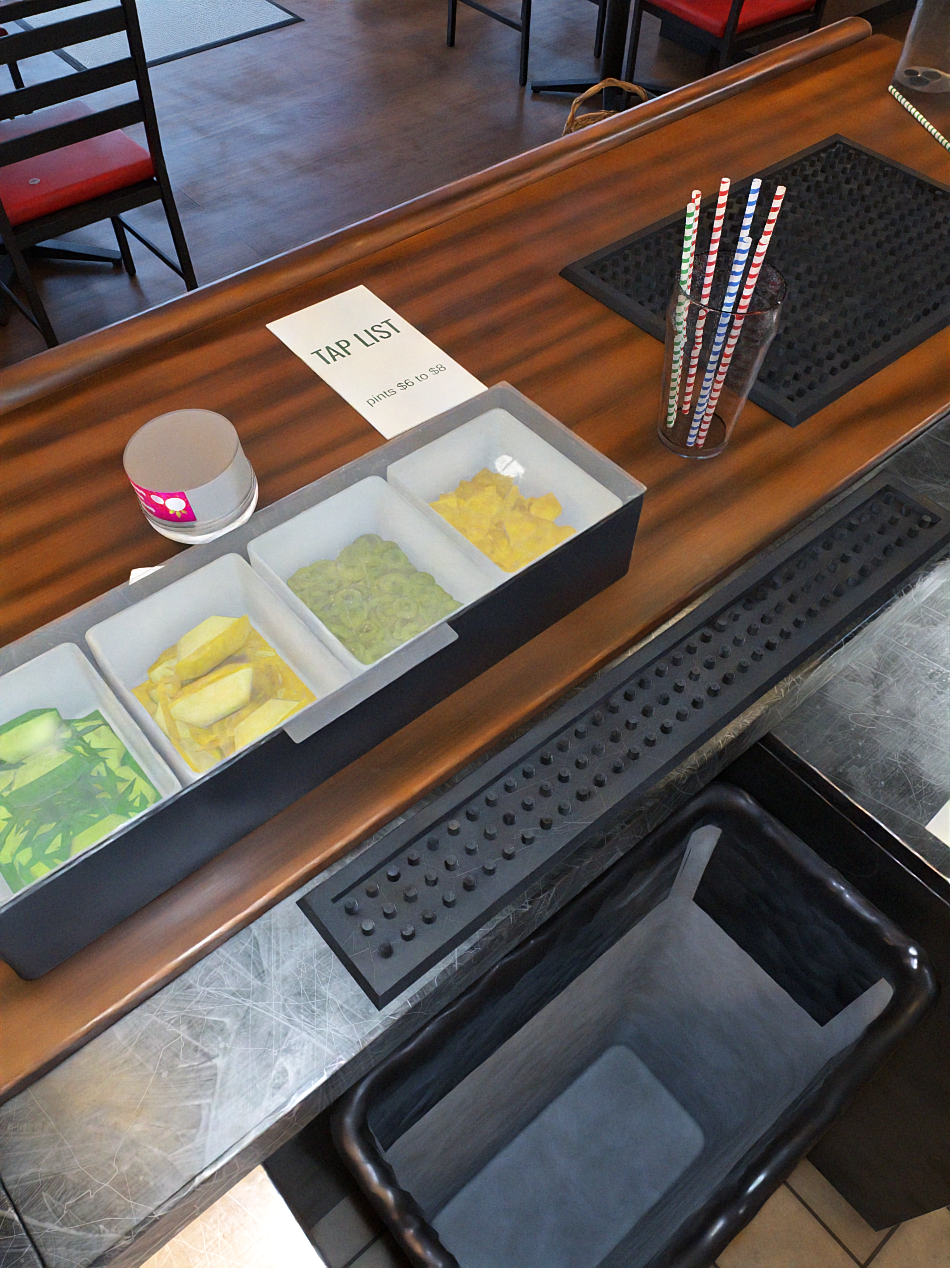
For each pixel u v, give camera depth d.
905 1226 1.430
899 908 0.976
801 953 1.036
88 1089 0.538
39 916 0.521
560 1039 1.261
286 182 3.146
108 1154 0.519
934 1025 1.035
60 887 0.517
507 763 0.655
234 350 0.911
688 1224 0.919
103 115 2.113
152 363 0.897
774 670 0.705
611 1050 1.563
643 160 1.138
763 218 1.065
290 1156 1.085
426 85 3.573
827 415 0.873
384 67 3.652
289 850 0.612
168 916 0.585
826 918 0.951
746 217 0.729
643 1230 1.250
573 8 4.008
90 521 0.777
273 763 0.581
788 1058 1.172
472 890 0.609
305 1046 0.553
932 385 0.901
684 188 1.102
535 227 1.048
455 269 0.997
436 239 1.030
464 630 0.634
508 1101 1.280
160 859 0.565
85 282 2.794
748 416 0.870
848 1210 1.441
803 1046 1.130
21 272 2.211
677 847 1.046
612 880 0.925
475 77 3.619
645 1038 1.495
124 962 0.568
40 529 0.770
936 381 0.904
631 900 1.052
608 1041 1.529
